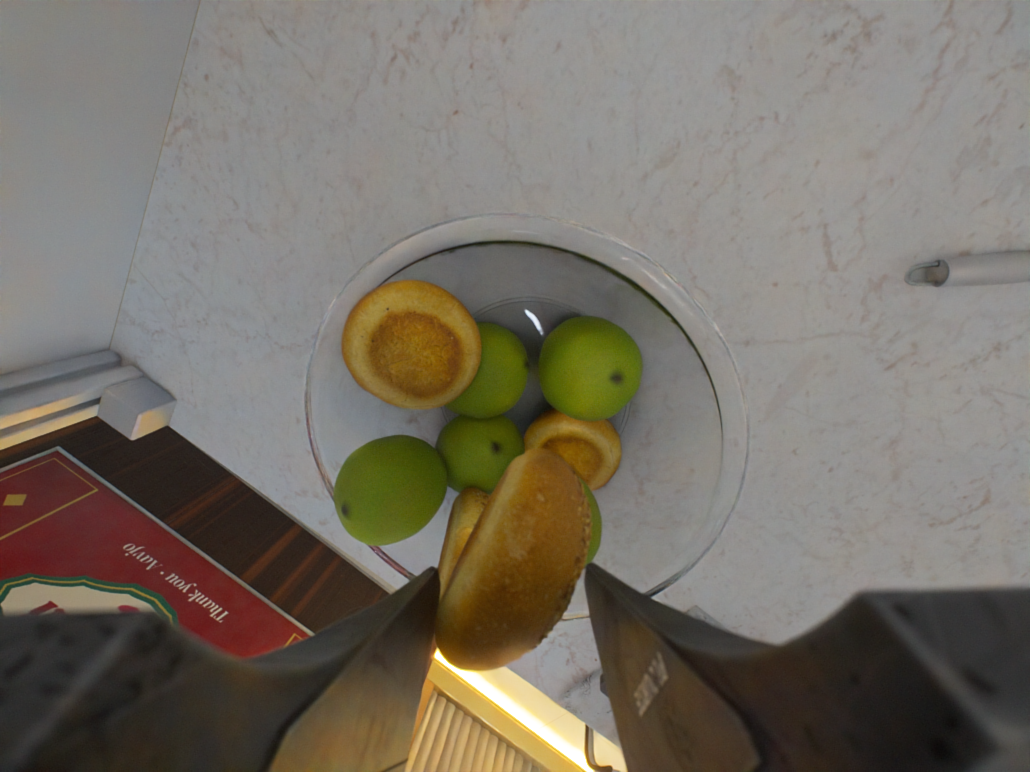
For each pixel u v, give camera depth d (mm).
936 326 251
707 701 58
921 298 248
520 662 427
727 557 336
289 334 342
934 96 215
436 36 249
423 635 114
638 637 85
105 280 338
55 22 219
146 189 317
